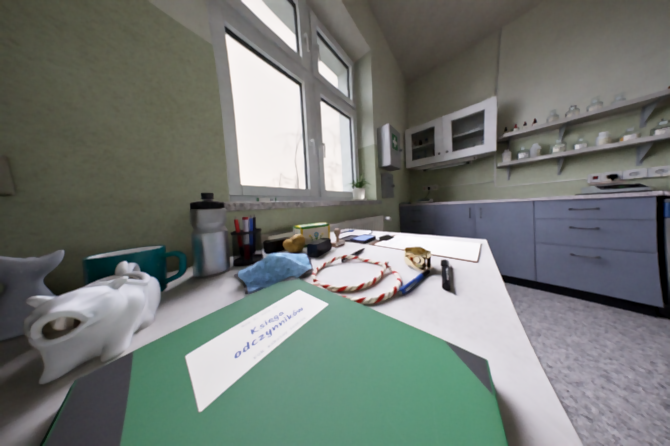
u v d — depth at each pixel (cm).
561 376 86.1
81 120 45.2
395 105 226.9
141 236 50.7
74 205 44.0
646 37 157.7
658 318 128.9
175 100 57.1
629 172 158.3
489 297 25.1
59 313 15.3
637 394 83.0
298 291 26.4
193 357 16.0
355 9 148.1
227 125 84.5
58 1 45.5
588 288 138.4
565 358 94.7
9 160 40.0
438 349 15.1
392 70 218.9
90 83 46.5
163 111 54.9
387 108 204.2
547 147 184.4
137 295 21.2
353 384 12.6
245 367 14.5
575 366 91.2
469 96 222.7
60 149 43.3
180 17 59.8
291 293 25.9
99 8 48.9
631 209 126.6
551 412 12.6
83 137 45.2
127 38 51.3
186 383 13.8
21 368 20.2
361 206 150.8
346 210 132.2
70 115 44.4
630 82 160.1
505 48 202.0
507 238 162.6
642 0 159.6
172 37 57.9
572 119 163.3
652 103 152.2
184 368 15.1
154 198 52.6
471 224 179.4
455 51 224.8
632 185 137.4
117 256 28.2
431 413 10.9
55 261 27.5
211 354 16.1
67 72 44.8
